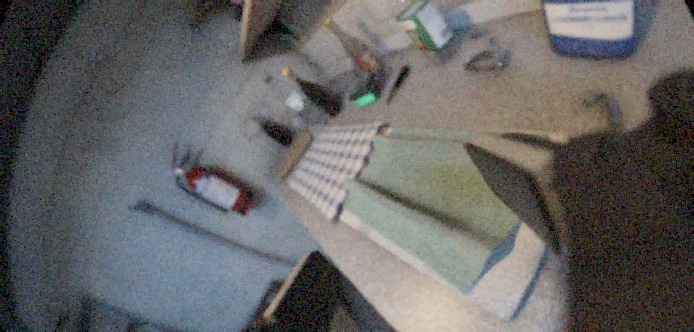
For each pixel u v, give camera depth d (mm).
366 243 319
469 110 286
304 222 497
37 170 328
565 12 129
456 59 363
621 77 108
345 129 545
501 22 303
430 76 403
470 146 53
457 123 294
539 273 133
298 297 63
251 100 893
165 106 687
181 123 744
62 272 421
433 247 206
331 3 547
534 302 124
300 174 628
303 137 816
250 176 967
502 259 153
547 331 102
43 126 326
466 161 214
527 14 254
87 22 351
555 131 171
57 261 406
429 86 389
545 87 196
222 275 967
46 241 366
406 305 219
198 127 790
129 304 669
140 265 709
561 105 172
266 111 932
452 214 208
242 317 1068
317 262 82
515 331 123
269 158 1000
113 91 531
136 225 687
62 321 349
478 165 57
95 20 375
